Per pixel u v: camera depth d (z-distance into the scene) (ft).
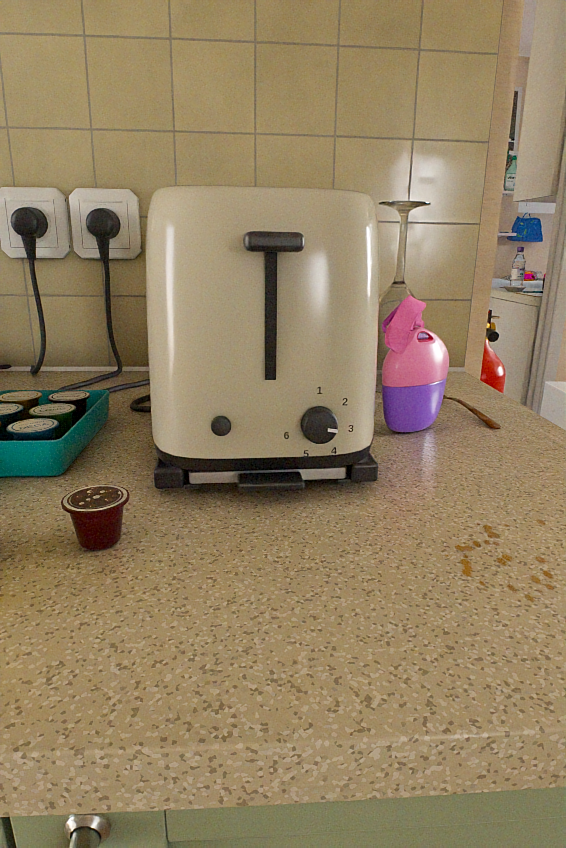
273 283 1.086
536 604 0.878
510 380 8.691
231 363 1.131
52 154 2.192
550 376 7.873
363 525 1.122
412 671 0.733
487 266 2.483
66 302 2.371
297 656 0.757
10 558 0.979
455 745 0.641
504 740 0.644
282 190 1.081
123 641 0.779
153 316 1.160
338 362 1.163
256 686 0.704
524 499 1.252
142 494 1.244
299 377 1.156
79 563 0.969
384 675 0.726
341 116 2.224
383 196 2.330
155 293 1.132
